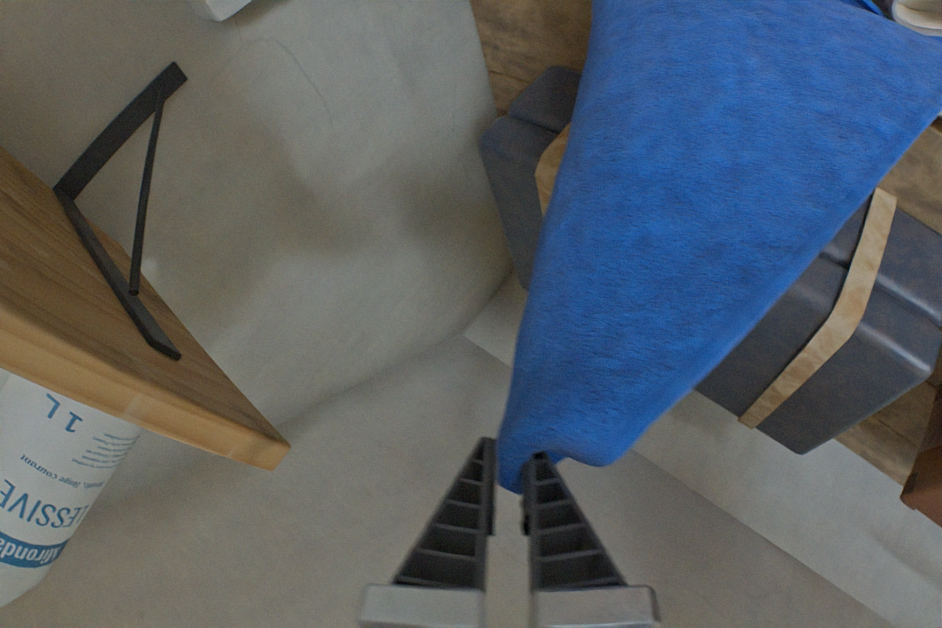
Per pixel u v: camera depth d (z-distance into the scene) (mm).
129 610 382
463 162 667
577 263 166
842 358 331
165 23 283
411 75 505
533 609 99
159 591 410
